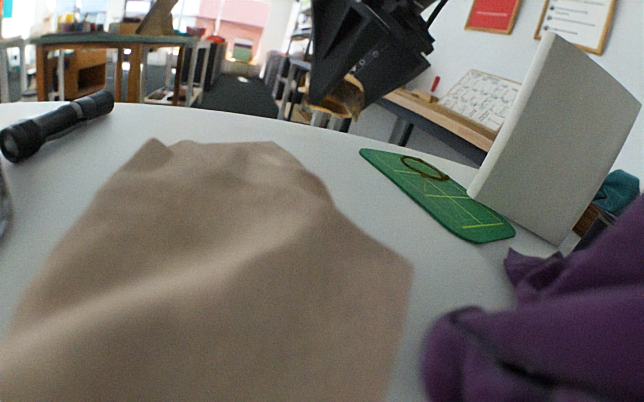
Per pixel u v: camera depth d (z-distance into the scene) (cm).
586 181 21.7
